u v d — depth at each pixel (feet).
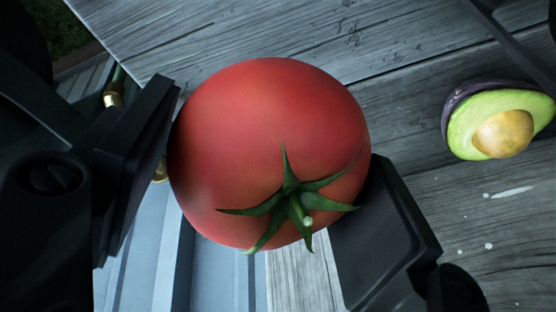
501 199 0.879
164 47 0.621
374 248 0.270
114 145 0.181
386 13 0.598
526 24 0.629
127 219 0.225
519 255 0.784
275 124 0.222
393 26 0.620
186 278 1.449
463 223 0.883
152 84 0.255
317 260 0.814
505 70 0.722
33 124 1.823
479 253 0.822
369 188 0.306
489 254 0.811
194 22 0.586
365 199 0.307
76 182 0.167
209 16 0.579
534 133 0.735
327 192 0.273
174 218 1.600
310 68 0.261
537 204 0.836
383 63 0.687
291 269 0.825
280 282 0.815
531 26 0.650
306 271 0.808
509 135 0.658
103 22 0.570
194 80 0.686
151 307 1.454
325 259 0.809
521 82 0.642
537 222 0.812
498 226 0.842
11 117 1.703
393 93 0.758
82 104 2.353
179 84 0.692
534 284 0.744
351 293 0.279
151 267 1.587
